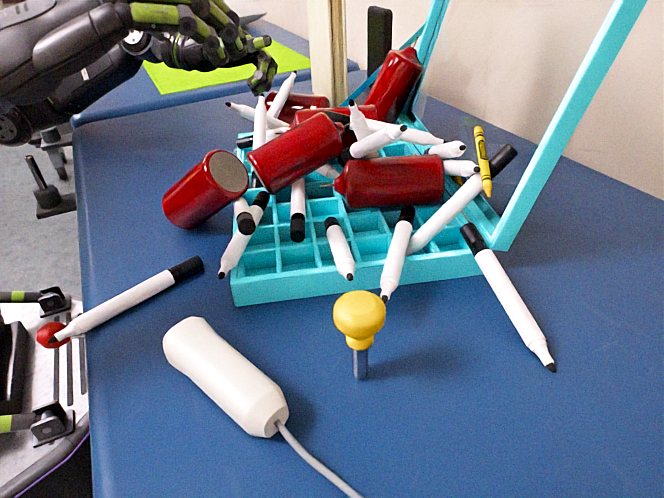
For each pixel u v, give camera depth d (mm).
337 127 507
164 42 696
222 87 967
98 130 804
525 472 288
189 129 785
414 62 605
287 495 284
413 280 433
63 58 280
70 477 750
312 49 833
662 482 280
